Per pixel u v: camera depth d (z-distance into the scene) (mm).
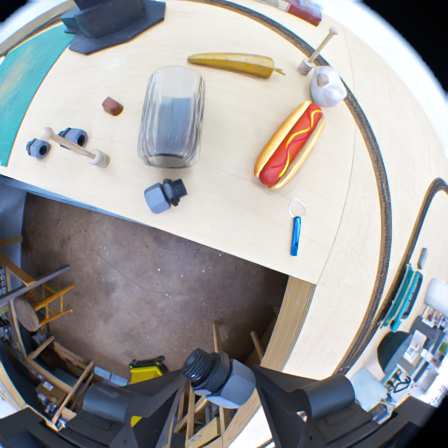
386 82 117
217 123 182
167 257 1301
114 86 172
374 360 250
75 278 1372
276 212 199
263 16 121
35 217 1286
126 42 152
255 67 144
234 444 324
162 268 1317
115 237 1289
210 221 204
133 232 1277
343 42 111
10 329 900
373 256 202
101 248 1309
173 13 132
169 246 1286
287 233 202
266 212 199
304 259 207
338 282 212
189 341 1432
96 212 1259
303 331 228
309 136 159
